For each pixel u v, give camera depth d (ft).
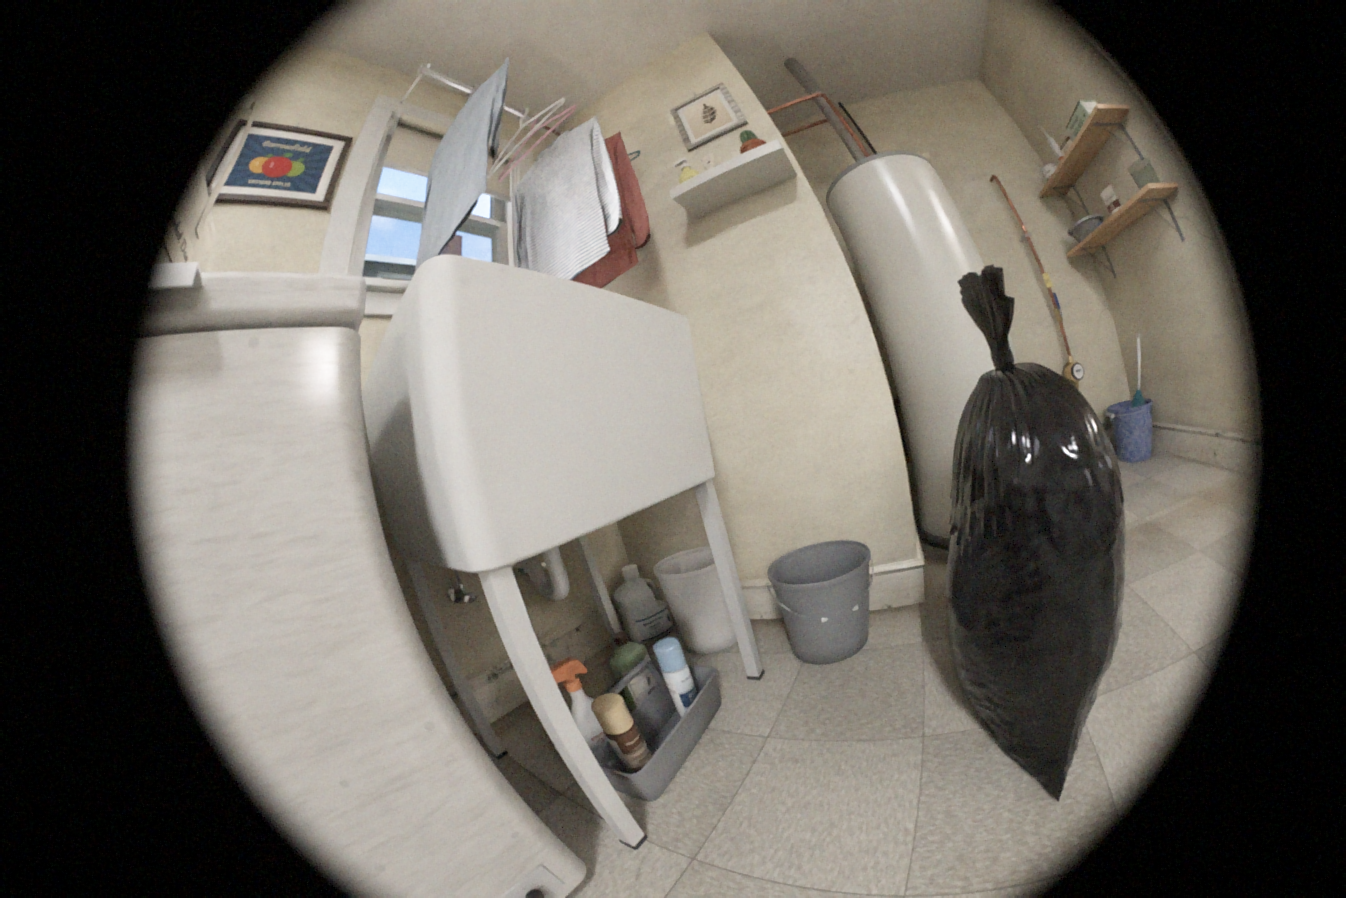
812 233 2.824
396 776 0.446
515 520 1.107
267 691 0.255
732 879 0.717
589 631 3.446
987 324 1.381
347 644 0.528
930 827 0.659
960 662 1.336
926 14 1.773
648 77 3.324
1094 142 1.278
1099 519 0.654
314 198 1.318
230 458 0.337
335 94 1.056
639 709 1.917
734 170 2.593
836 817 0.950
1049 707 0.646
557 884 0.574
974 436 1.374
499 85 1.533
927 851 0.542
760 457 3.369
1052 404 0.912
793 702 2.030
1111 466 0.672
